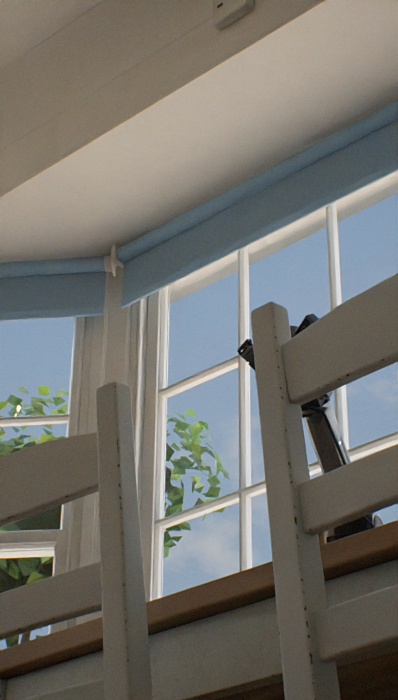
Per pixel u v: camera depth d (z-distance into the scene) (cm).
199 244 377.8
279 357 131.4
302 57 333.7
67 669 168.9
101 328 397.0
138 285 389.0
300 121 353.3
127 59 363.7
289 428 128.3
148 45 359.4
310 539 124.4
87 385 389.5
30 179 374.4
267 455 128.5
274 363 131.2
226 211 375.6
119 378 385.2
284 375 130.8
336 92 344.0
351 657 141.7
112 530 140.4
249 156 365.3
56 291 400.2
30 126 384.3
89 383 389.8
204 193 378.8
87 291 398.8
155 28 358.2
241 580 152.1
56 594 143.6
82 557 361.2
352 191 344.3
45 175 372.9
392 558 142.2
